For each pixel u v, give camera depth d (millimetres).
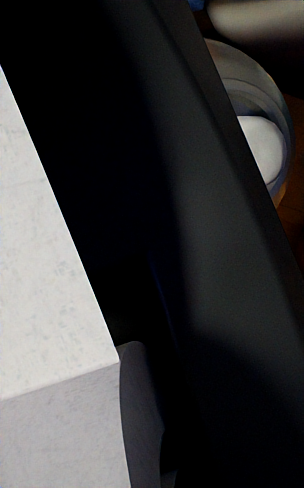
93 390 107
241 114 269
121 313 134
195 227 122
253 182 125
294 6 407
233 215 121
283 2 412
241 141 128
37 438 104
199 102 121
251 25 445
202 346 120
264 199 127
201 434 117
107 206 123
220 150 122
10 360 112
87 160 123
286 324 118
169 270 122
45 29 118
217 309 120
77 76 121
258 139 250
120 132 122
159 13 119
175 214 122
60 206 124
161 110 121
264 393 117
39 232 110
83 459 100
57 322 111
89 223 124
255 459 115
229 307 120
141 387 116
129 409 107
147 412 114
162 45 119
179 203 122
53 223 109
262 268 120
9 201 109
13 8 117
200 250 122
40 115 122
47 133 123
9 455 104
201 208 122
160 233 123
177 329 121
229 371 118
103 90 121
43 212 109
